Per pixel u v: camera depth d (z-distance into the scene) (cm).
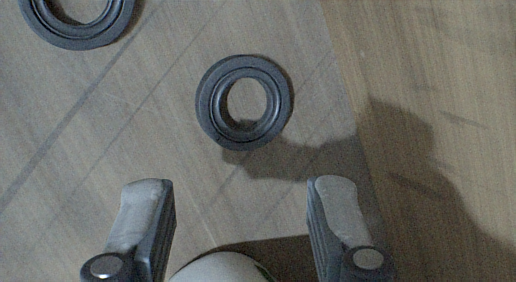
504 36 14.2
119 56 19.3
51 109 18.7
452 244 22.4
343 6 20.7
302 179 24.6
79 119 19.3
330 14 21.9
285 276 25.9
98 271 11.4
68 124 19.1
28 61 17.9
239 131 21.7
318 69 23.3
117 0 18.1
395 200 25.1
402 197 24.4
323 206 14.4
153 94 20.3
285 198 24.5
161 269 13.5
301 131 23.8
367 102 22.9
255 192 23.7
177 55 20.3
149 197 14.1
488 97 16.0
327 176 15.5
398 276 29.4
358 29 20.6
